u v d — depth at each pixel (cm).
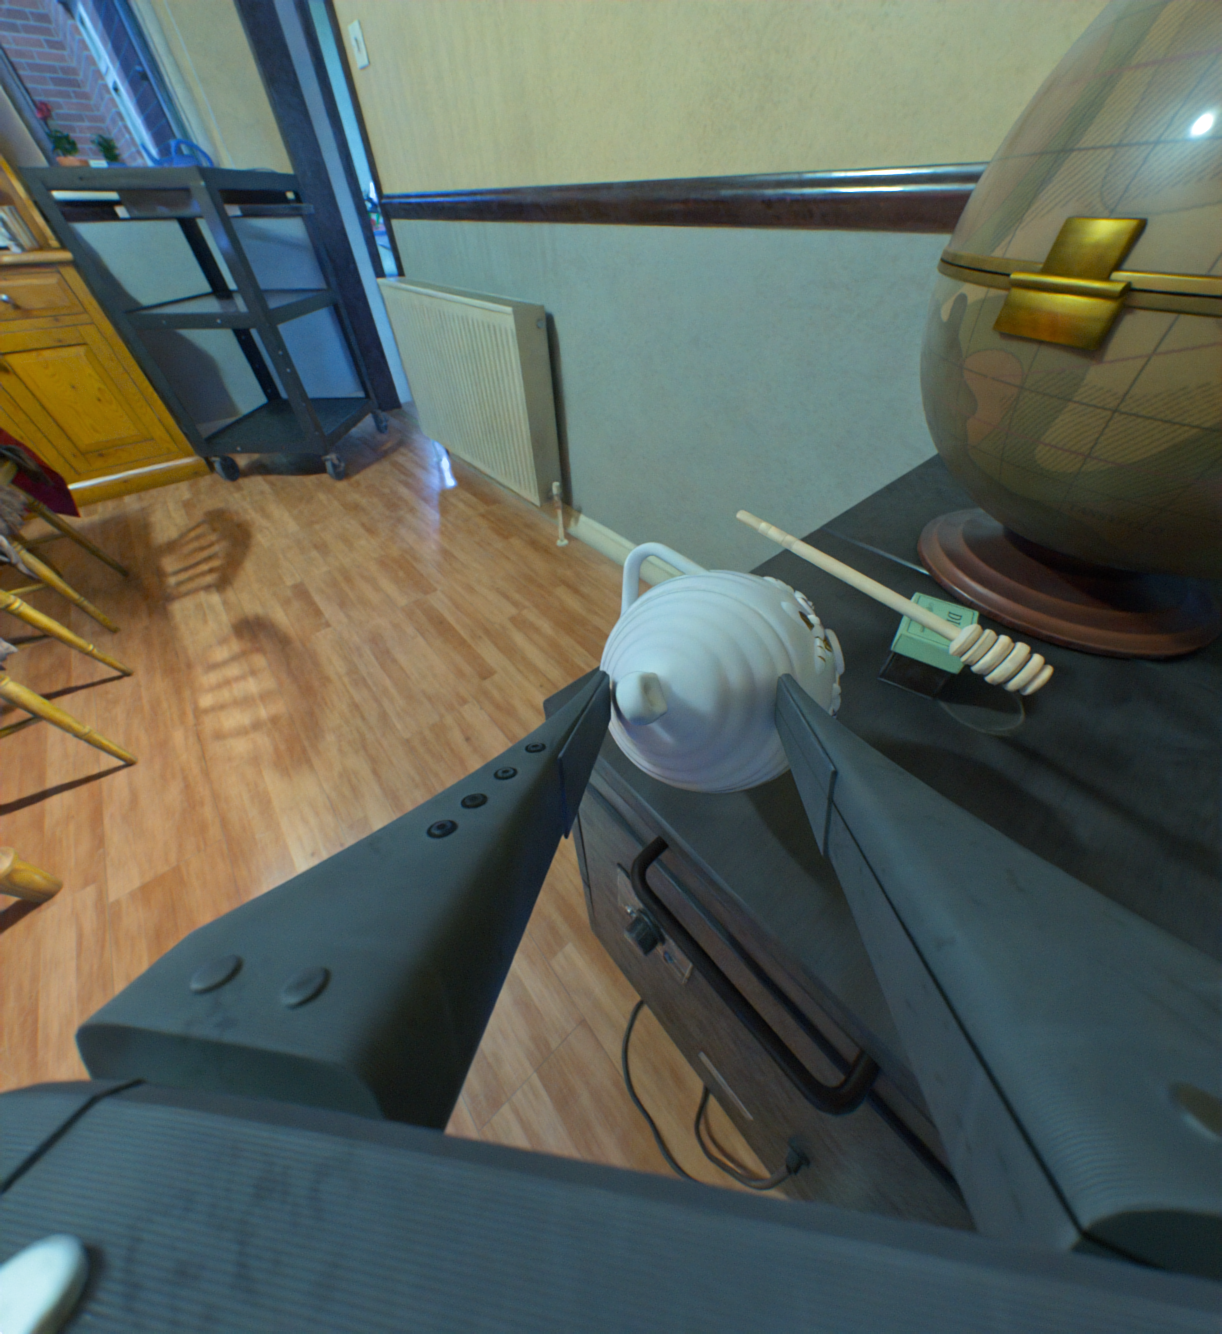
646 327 111.8
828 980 22.5
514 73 106.3
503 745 112.1
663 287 103.3
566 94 99.1
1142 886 25.4
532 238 126.3
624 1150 64.0
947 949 5.7
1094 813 28.4
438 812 8.4
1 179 176.0
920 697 35.1
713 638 16.0
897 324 74.7
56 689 126.8
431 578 162.6
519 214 124.3
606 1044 72.0
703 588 18.7
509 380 144.9
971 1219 22.6
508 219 128.6
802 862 26.5
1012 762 31.0
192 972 5.4
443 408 190.4
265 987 5.2
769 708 16.2
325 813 100.0
